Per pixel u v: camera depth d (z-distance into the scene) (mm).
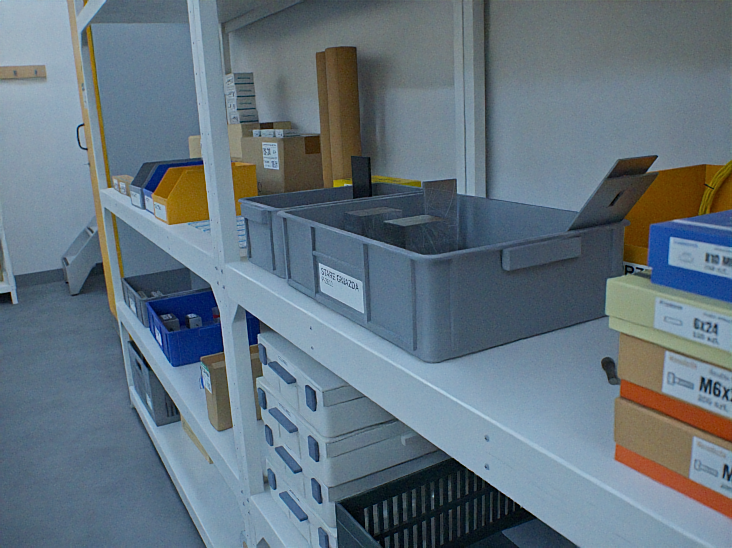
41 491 2099
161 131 2952
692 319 367
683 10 924
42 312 4158
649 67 991
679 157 973
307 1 1977
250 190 1627
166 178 1658
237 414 1196
